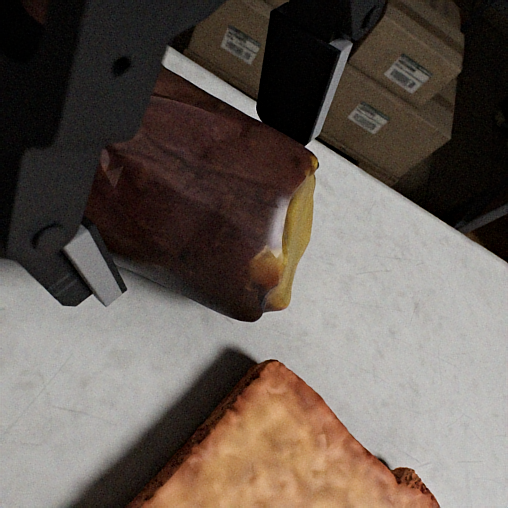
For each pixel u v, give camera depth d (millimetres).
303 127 125
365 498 123
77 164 57
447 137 1175
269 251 101
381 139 1250
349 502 120
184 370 129
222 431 113
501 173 1930
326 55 102
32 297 120
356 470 125
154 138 94
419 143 1220
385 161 1316
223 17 1083
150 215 99
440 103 1229
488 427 171
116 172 94
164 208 98
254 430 117
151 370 125
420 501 130
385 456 146
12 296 118
